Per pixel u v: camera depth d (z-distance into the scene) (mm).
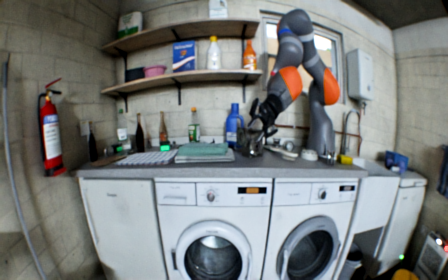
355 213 724
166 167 714
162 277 912
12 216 320
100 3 755
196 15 1041
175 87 1206
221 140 1273
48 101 481
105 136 1134
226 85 1179
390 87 944
